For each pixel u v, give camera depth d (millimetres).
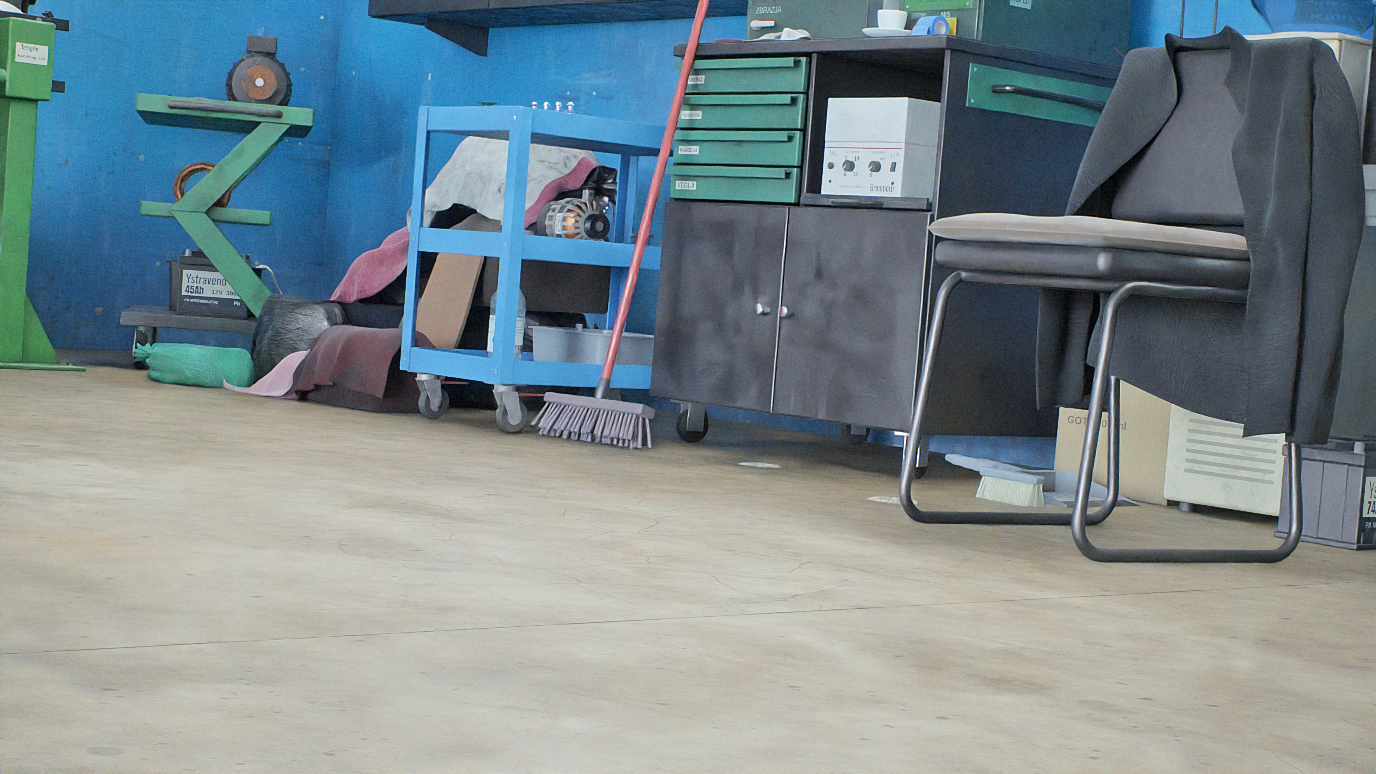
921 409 3871
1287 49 3711
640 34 6629
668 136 5184
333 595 2572
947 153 4714
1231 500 4457
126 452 4033
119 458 3918
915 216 4729
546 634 2420
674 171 5268
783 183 5029
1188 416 4539
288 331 6040
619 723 1977
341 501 3529
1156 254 3558
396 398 5546
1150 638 2750
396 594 2618
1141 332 3993
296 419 5102
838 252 4895
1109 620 2879
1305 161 3654
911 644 2553
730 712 2068
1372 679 2567
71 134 7223
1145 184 3978
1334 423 4417
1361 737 2197
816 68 4993
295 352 5911
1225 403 3841
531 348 5948
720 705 2098
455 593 2662
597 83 6772
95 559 2703
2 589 2429
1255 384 3650
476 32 7156
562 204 5445
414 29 7499
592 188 6159
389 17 7105
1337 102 3669
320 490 3664
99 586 2502
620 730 1947
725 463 4838
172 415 4935
